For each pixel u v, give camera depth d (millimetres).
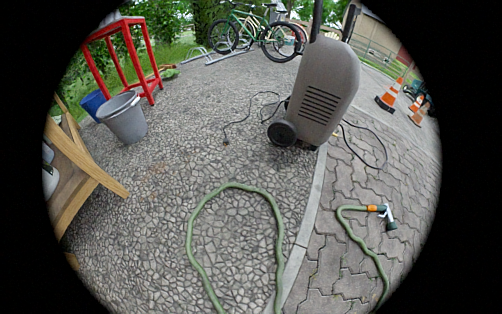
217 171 625
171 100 1027
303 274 373
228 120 856
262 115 893
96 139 756
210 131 788
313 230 468
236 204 538
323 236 451
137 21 535
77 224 391
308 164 667
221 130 796
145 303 280
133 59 632
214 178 603
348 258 388
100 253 350
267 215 513
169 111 922
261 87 1183
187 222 483
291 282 359
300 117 577
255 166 648
